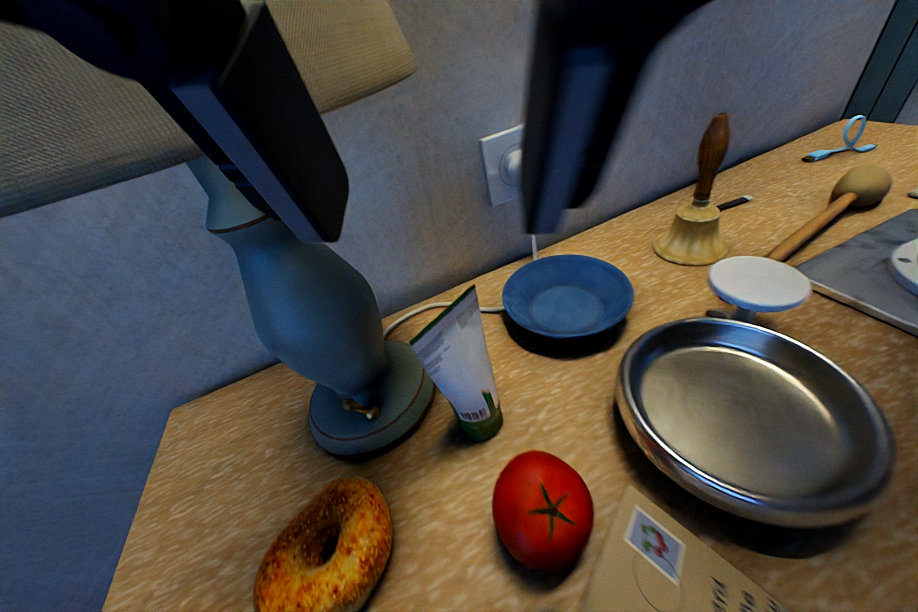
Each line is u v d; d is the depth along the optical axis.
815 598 0.185
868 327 0.300
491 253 0.483
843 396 0.222
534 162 0.059
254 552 0.258
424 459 0.288
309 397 0.365
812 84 0.567
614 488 0.244
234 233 0.193
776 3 0.452
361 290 0.254
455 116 0.363
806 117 0.608
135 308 0.337
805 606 0.183
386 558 0.226
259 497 0.291
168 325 0.358
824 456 0.211
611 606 0.163
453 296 0.450
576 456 0.265
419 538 0.244
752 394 0.249
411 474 0.280
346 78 0.117
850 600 0.182
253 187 0.064
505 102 0.376
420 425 0.313
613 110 0.051
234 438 0.343
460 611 0.209
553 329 0.363
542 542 0.189
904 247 0.337
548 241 0.515
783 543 0.204
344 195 0.081
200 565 0.259
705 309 0.351
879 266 0.337
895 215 0.403
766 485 0.205
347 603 0.203
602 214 0.531
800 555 0.199
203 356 0.392
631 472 0.249
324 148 0.071
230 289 0.364
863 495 0.175
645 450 0.223
